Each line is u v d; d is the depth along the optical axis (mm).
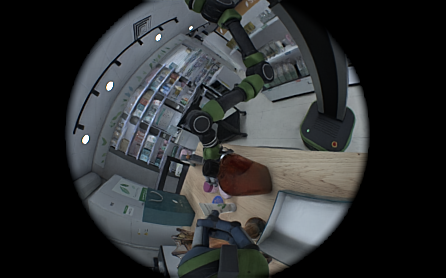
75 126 463
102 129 1287
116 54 751
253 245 57
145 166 1795
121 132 1421
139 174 1780
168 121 2220
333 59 147
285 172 211
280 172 224
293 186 175
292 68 709
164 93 1990
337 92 255
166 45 2044
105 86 943
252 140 1467
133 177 1683
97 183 862
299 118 926
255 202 237
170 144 2242
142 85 1823
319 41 138
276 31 565
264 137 1297
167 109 2210
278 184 212
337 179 90
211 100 289
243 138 1657
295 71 715
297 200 146
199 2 147
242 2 365
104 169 1250
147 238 582
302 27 141
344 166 85
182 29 2148
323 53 170
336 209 59
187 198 583
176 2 746
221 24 228
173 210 383
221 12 184
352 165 67
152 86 1796
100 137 1248
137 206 800
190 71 2297
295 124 953
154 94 1811
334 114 390
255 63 301
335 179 94
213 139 325
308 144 635
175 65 2064
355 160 63
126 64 1199
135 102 1582
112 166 1397
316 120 565
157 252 529
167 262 333
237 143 1731
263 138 1305
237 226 96
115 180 945
